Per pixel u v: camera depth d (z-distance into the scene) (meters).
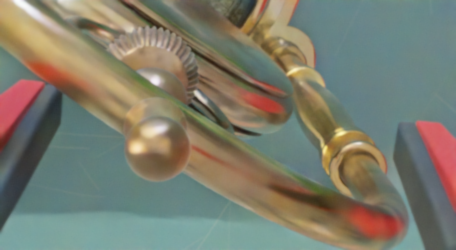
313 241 0.230
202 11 0.139
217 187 0.094
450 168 0.099
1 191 0.087
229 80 0.126
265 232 0.228
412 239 0.232
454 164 0.100
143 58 0.105
